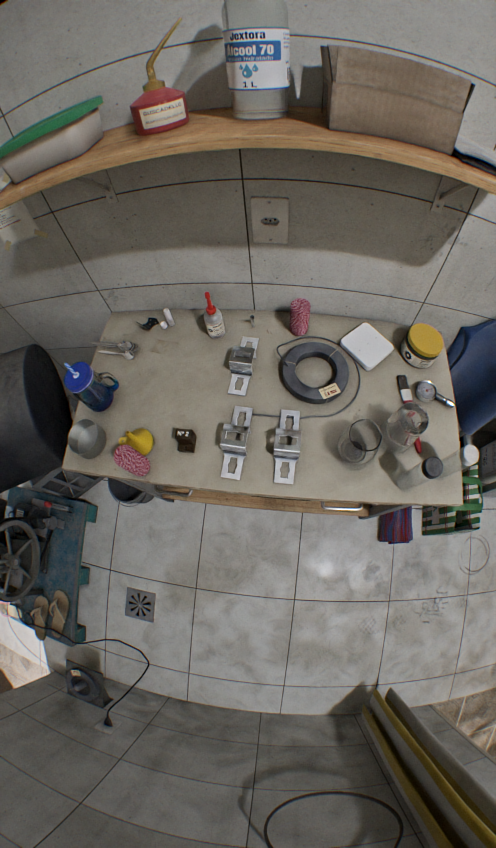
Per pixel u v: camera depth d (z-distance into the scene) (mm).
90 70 198
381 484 675
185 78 256
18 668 1143
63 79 196
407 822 297
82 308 856
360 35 157
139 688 1160
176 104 244
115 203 507
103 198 490
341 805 443
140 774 529
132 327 846
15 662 1156
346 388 754
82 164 264
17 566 953
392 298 730
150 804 393
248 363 733
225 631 1269
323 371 771
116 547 1409
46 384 1022
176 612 1302
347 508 751
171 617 1294
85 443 732
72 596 1196
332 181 451
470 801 234
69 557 1259
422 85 160
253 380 770
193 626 1279
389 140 249
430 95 170
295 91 282
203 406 753
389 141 247
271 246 629
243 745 819
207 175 459
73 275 713
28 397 827
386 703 866
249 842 289
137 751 655
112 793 393
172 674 1193
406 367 769
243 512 1451
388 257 607
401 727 672
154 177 456
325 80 218
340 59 153
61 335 999
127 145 270
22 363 839
